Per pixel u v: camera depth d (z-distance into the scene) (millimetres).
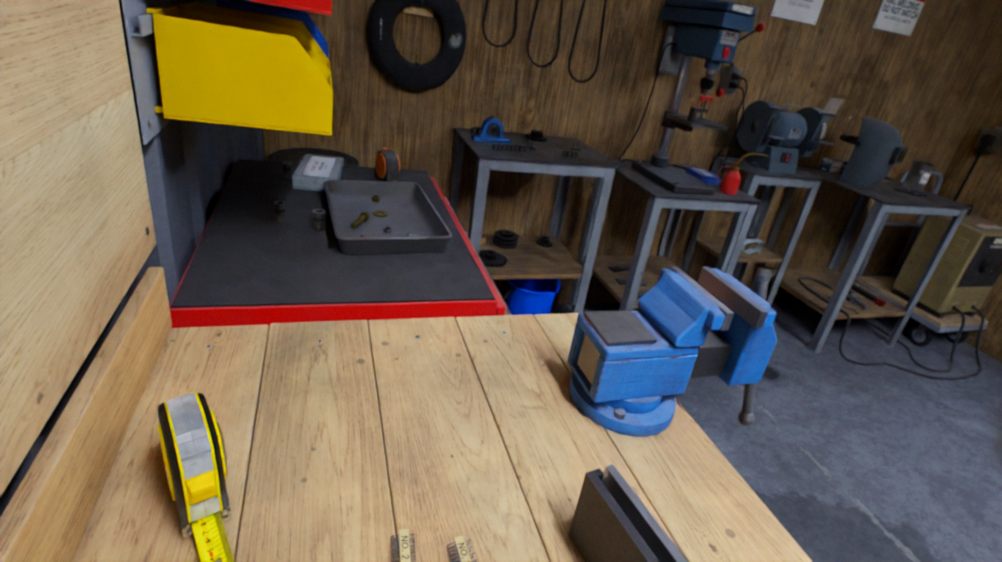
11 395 357
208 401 629
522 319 911
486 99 2285
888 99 2996
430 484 573
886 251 3599
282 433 603
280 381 679
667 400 741
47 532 406
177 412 481
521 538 532
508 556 512
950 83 3090
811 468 2066
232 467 552
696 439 706
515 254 2413
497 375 761
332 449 594
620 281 2564
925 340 3109
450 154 2345
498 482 590
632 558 450
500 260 2306
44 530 401
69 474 441
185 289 829
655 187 2243
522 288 2671
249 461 573
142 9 680
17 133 367
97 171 497
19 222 369
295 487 543
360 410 655
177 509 472
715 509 605
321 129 795
